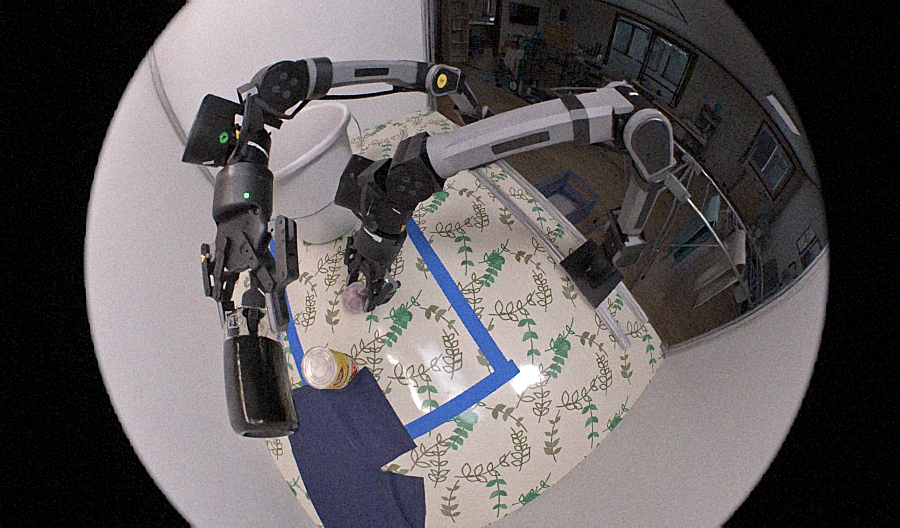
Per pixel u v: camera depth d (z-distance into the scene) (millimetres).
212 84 266
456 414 386
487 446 354
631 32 2861
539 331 464
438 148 232
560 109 184
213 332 341
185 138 297
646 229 1640
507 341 455
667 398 279
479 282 517
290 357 418
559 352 441
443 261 540
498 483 312
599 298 470
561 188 1768
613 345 442
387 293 360
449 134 240
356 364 420
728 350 194
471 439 361
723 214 1927
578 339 453
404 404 393
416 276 521
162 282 200
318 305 482
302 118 444
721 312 1223
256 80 128
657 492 107
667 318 1253
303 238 527
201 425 156
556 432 360
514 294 504
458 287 510
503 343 453
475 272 528
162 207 222
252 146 159
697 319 1223
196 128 88
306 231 486
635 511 104
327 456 319
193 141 92
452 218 599
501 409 390
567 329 465
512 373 424
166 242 235
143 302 124
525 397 400
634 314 471
